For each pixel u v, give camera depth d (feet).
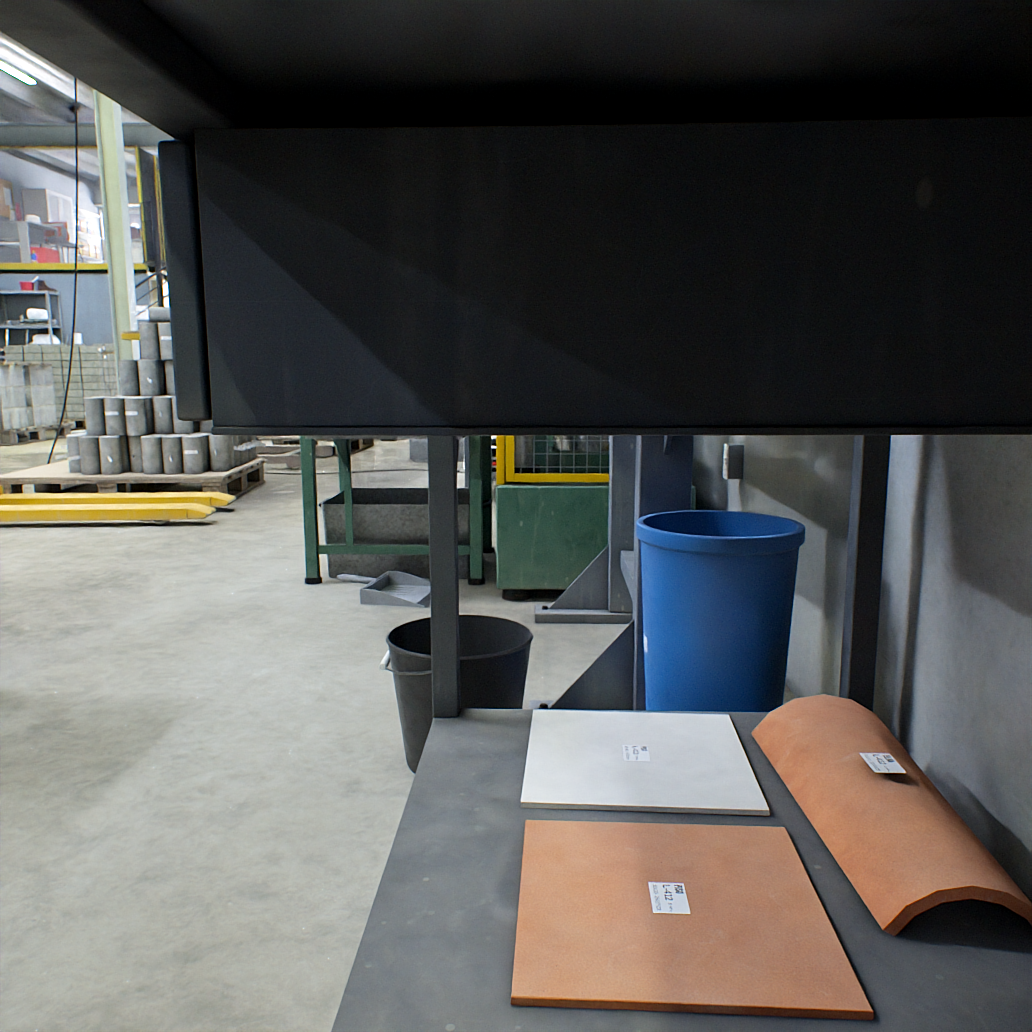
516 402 1.364
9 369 27.595
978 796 3.728
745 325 1.333
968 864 2.893
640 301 1.332
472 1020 2.447
